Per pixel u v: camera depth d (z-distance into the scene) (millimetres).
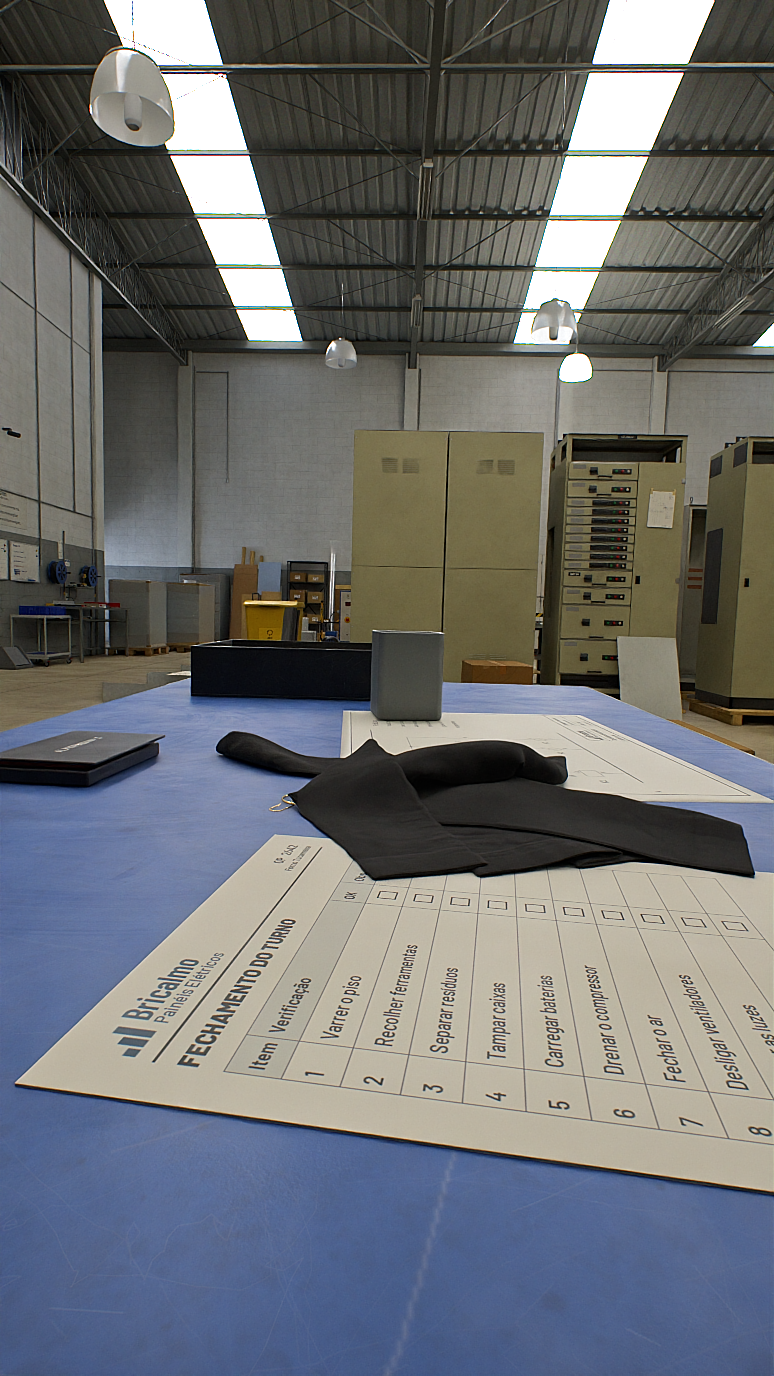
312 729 741
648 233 12713
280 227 12832
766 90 9760
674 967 249
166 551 17506
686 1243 140
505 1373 115
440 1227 142
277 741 667
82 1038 200
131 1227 140
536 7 8720
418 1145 164
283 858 349
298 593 17073
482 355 16742
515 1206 147
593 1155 161
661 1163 159
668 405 16709
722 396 16642
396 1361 116
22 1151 159
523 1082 186
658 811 416
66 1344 118
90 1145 161
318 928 273
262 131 10767
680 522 6102
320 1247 137
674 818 406
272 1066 189
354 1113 172
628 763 606
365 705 945
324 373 16957
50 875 322
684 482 6067
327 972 240
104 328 16458
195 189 11959
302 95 10100
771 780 556
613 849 360
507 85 9808
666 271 13570
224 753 584
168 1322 122
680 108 10088
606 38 9118
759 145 10704
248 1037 202
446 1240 139
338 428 17063
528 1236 140
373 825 402
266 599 16217
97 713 813
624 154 10809
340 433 17072
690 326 15685
